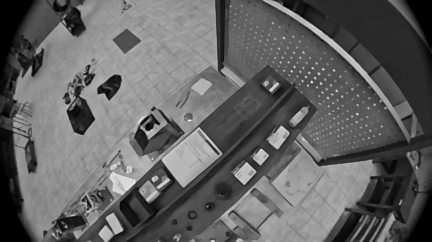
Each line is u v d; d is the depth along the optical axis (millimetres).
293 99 684
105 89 2283
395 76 266
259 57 854
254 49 834
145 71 2364
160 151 1042
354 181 1752
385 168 1598
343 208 1640
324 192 1745
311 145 984
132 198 555
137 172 1029
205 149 622
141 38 2632
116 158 1059
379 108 413
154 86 2268
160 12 2895
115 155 1051
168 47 2510
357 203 1617
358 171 1794
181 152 619
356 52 2189
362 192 1681
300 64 651
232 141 631
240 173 571
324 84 610
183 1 3007
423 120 214
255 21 660
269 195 973
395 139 391
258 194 911
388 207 998
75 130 1841
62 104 2249
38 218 1434
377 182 1527
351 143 672
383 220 838
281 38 626
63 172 1830
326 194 1734
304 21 457
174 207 552
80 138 2026
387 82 1897
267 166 597
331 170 1834
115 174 1019
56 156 1914
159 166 603
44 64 2776
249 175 568
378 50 276
